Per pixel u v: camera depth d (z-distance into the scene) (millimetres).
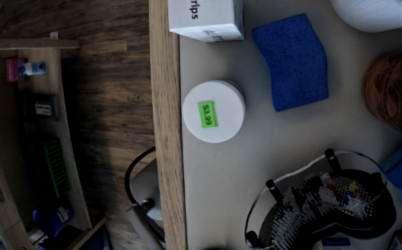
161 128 322
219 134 223
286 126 276
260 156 296
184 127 313
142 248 1708
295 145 279
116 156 1500
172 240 380
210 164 318
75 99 1472
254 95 277
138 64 1276
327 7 225
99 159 1553
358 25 206
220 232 347
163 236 676
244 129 292
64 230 1686
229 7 147
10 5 1444
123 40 1260
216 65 279
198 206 344
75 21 1312
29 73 1108
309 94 234
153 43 292
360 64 231
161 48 291
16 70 1186
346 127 255
